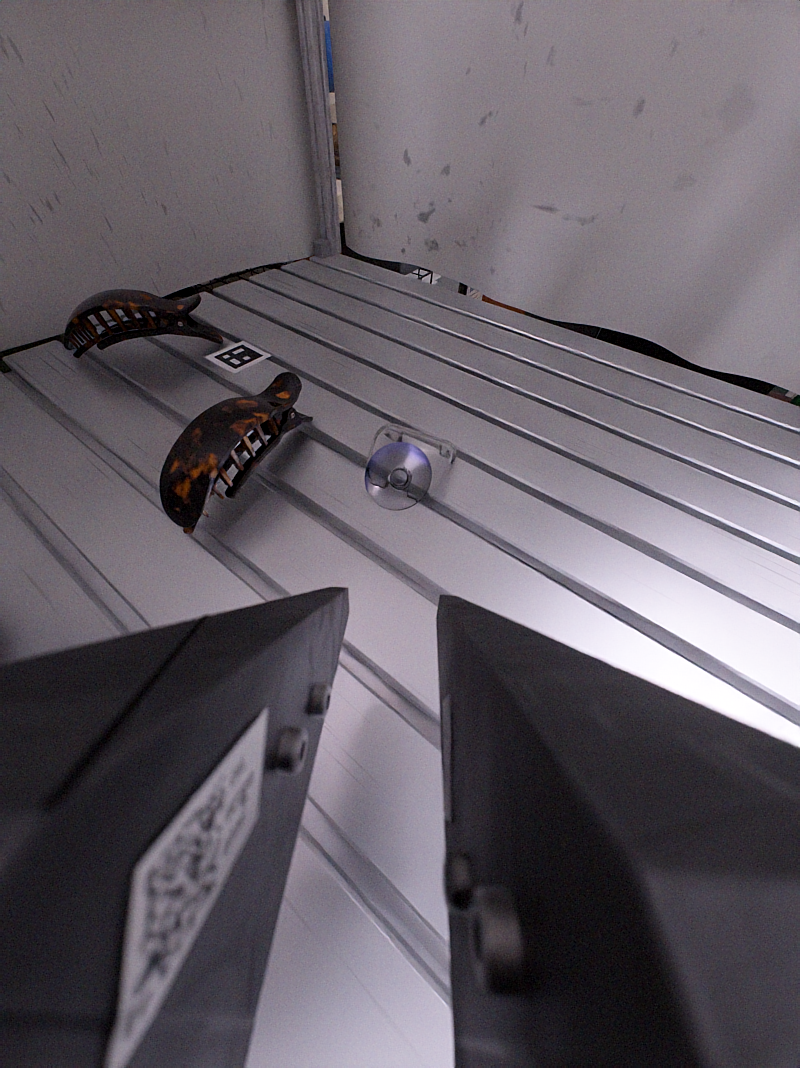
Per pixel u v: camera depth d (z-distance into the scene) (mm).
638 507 235
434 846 128
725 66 256
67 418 279
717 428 295
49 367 300
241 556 198
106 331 302
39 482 222
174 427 261
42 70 259
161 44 306
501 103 335
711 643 180
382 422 277
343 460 249
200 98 343
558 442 273
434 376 322
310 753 70
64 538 212
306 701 64
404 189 440
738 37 246
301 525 212
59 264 310
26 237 288
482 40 320
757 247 294
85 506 213
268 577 191
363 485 235
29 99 258
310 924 115
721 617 189
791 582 205
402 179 434
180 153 351
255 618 57
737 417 306
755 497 247
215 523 210
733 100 264
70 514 209
